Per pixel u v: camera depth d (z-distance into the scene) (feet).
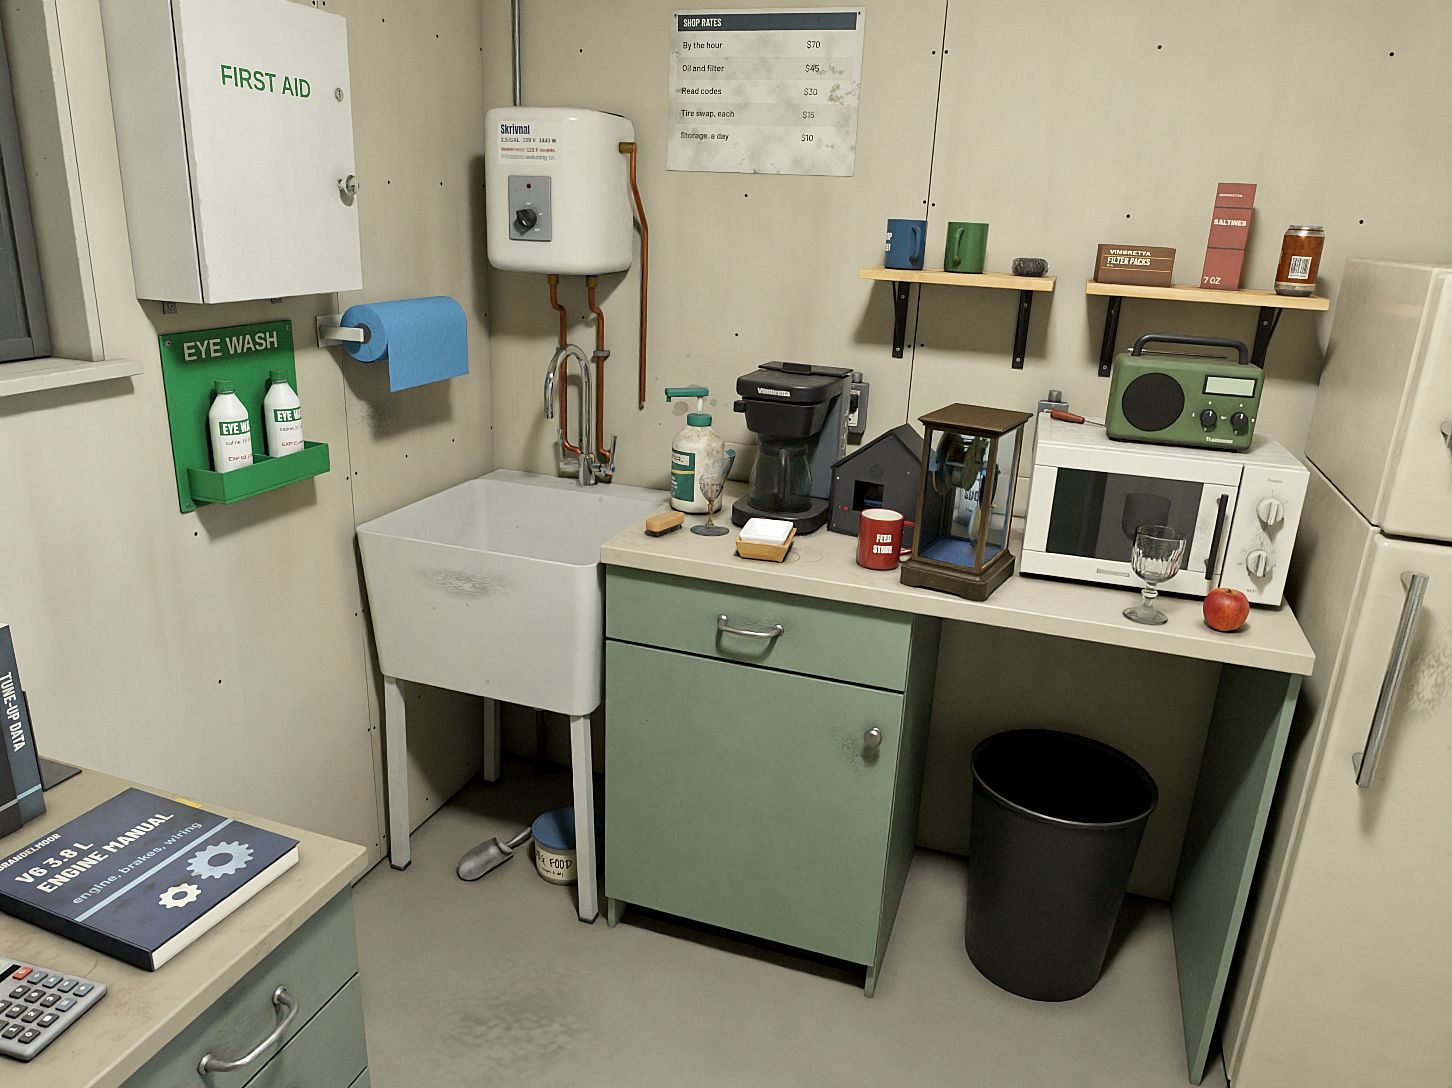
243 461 5.673
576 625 6.553
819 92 6.967
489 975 6.821
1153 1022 6.661
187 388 5.500
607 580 6.434
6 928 3.563
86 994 3.236
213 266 4.973
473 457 8.379
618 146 7.164
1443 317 4.443
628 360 8.015
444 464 7.993
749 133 7.200
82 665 5.140
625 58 7.341
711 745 6.536
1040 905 6.524
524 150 6.886
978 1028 6.557
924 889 7.913
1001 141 6.693
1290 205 6.261
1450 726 4.909
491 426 8.574
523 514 8.262
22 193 4.756
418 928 7.230
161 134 4.801
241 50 4.938
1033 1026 6.591
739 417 7.850
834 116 6.981
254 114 5.075
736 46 7.057
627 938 7.234
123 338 5.102
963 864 8.243
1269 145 6.206
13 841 4.040
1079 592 5.865
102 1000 3.270
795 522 6.607
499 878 7.812
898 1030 6.514
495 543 8.413
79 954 3.462
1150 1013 6.738
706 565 6.097
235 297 5.134
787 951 7.134
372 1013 6.448
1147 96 6.345
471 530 8.294
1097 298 6.778
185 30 4.618
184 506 5.594
